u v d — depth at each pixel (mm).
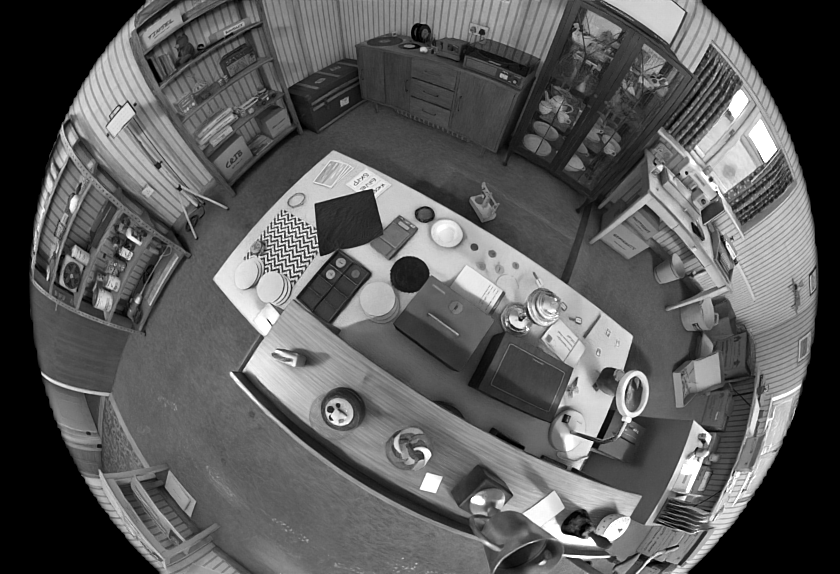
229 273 688
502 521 171
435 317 571
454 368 562
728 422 926
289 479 1044
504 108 1345
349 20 1469
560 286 746
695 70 446
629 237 1512
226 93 1216
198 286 1389
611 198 1677
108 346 900
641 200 1114
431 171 1818
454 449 319
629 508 258
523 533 138
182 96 792
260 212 1619
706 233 975
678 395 1264
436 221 793
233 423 1117
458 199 1741
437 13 1181
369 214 786
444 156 1886
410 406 339
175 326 1267
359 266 710
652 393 1319
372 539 944
